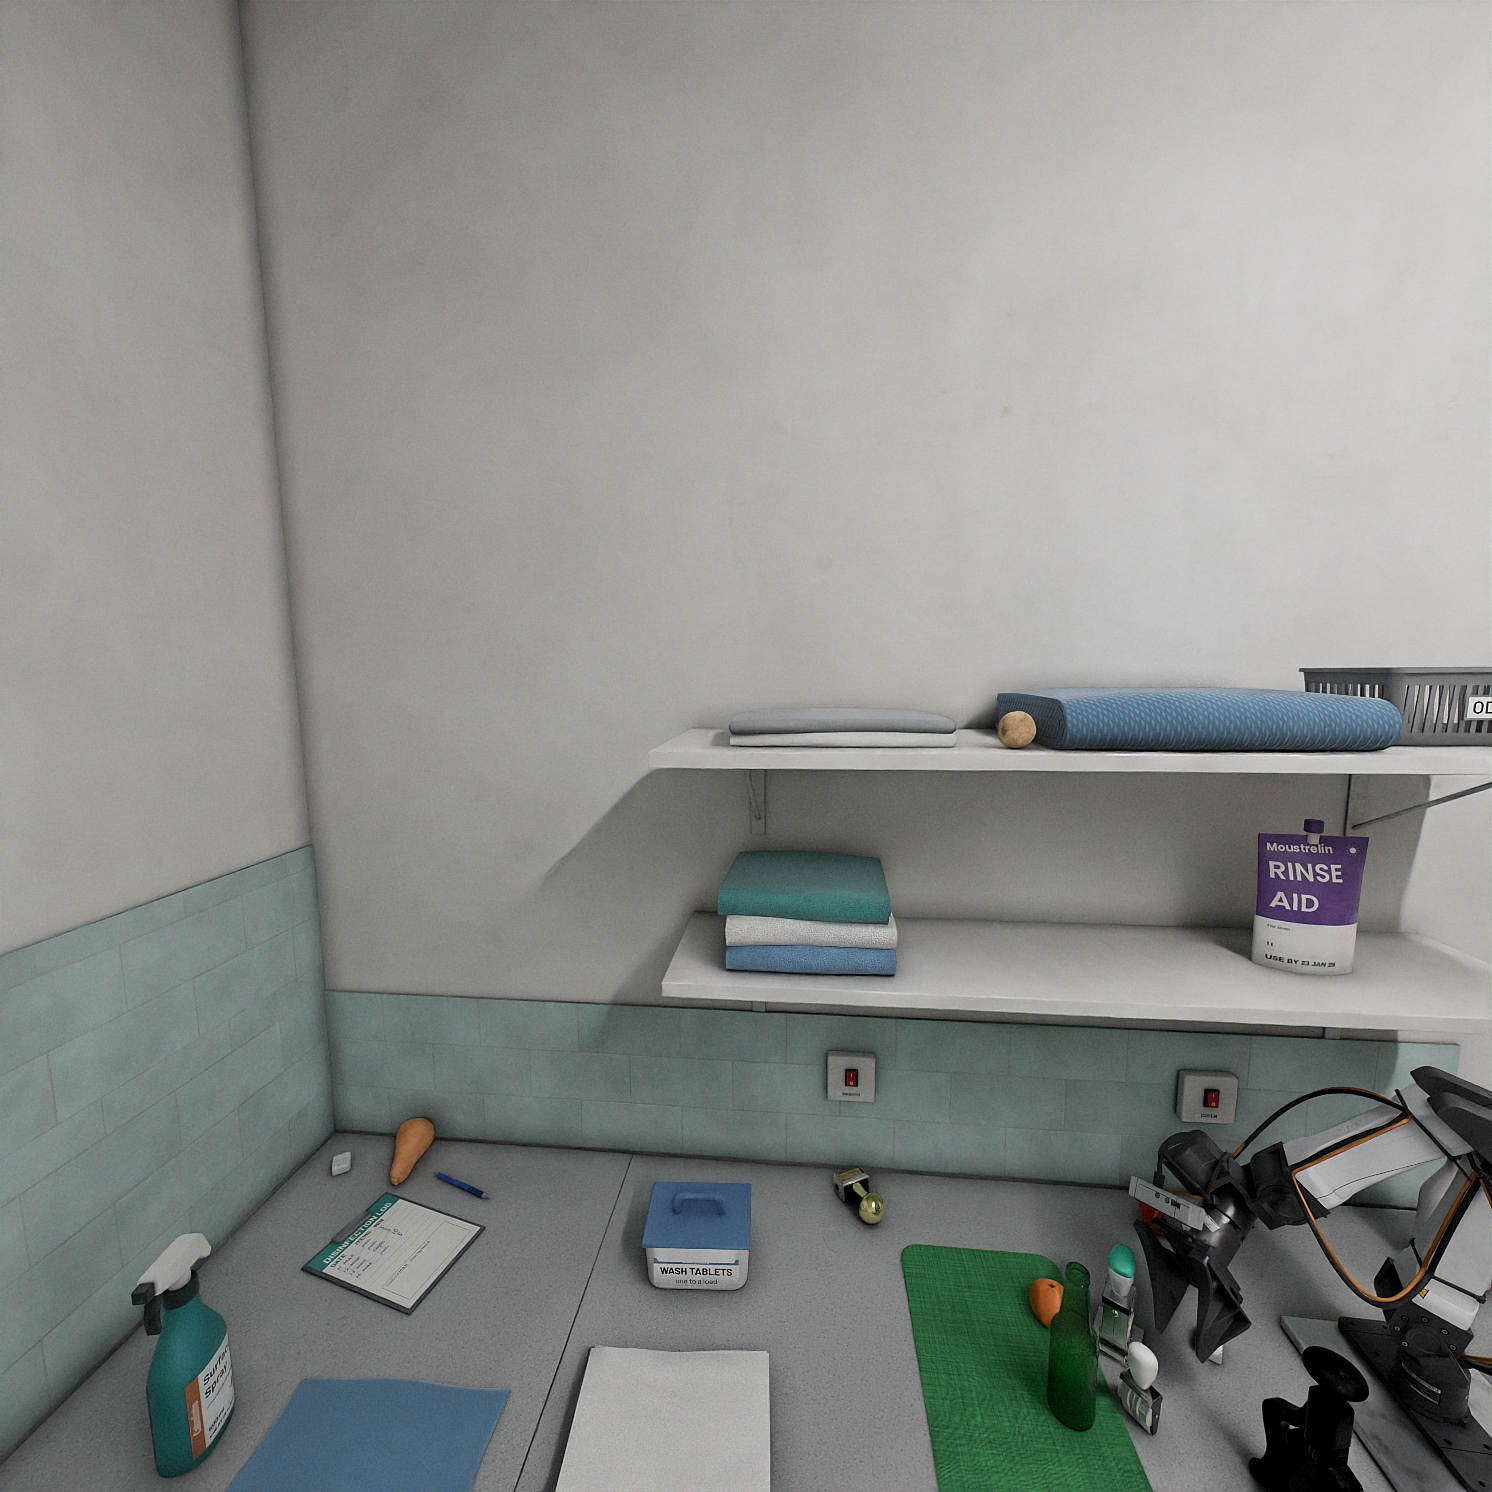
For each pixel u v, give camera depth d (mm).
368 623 1211
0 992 780
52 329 837
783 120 1039
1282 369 1007
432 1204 1150
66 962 849
